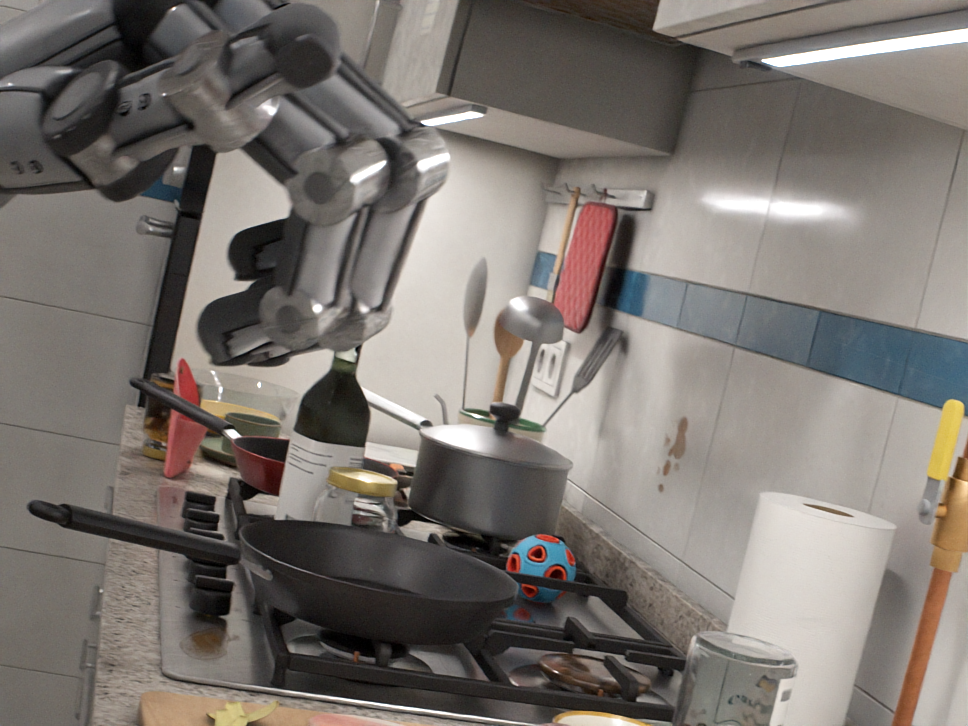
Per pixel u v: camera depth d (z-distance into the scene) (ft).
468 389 8.526
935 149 4.505
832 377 4.870
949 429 3.688
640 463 6.337
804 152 5.378
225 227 7.829
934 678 4.012
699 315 6.023
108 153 1.008
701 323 5.988
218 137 0.981
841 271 4.939
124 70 1.012
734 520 5.364
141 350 9.649
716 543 5.472
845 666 4.002
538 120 6.459
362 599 3.834
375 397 6.340
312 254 1.086
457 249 8.340
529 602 5.527
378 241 1.141
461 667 4.444
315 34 0.944
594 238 7.085
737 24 3.233
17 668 9.717
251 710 3.463
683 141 6.585
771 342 5.344
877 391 4.579
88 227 9.352
